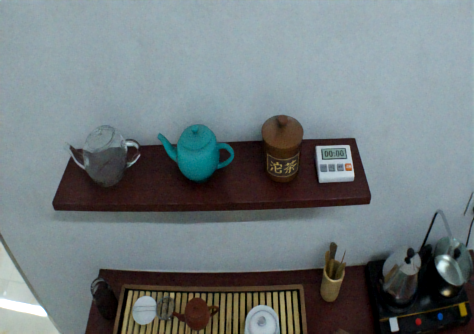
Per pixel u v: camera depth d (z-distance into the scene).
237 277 1.182
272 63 0.776
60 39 0.737
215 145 0.779
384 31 0.720
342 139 0.878
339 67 0.776
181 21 0.724
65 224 1.096
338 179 0.780
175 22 0.725
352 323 1.042
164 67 0.784
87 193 0.803
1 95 0.815
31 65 0.771
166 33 0.739
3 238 1.169
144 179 0.824
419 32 0.714
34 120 0.863
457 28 0.697
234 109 0.844
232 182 0.804
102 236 1.120
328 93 0.814
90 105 0.839
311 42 0.745
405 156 0.913
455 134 0.866
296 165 0.777
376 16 0.703
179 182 0.813
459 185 0.973
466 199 1.008
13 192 1.022
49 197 1.027
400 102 0.819
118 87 0.812
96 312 1.104
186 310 0.988
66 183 0.828
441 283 0.966
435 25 0.700
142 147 0.898
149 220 1.067
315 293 1.123
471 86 0.779
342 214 1.040
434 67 0.759
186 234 1.098
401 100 0.816
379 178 0.959
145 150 0.890
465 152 0.900
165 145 0.799
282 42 0.748
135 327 1.015
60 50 0.753
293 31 0.733
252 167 0.831
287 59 0.770
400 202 1.012
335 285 1.038
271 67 0.782
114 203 0.780
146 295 1.087
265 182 0.799
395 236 1.101
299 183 0.791
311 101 0.828
